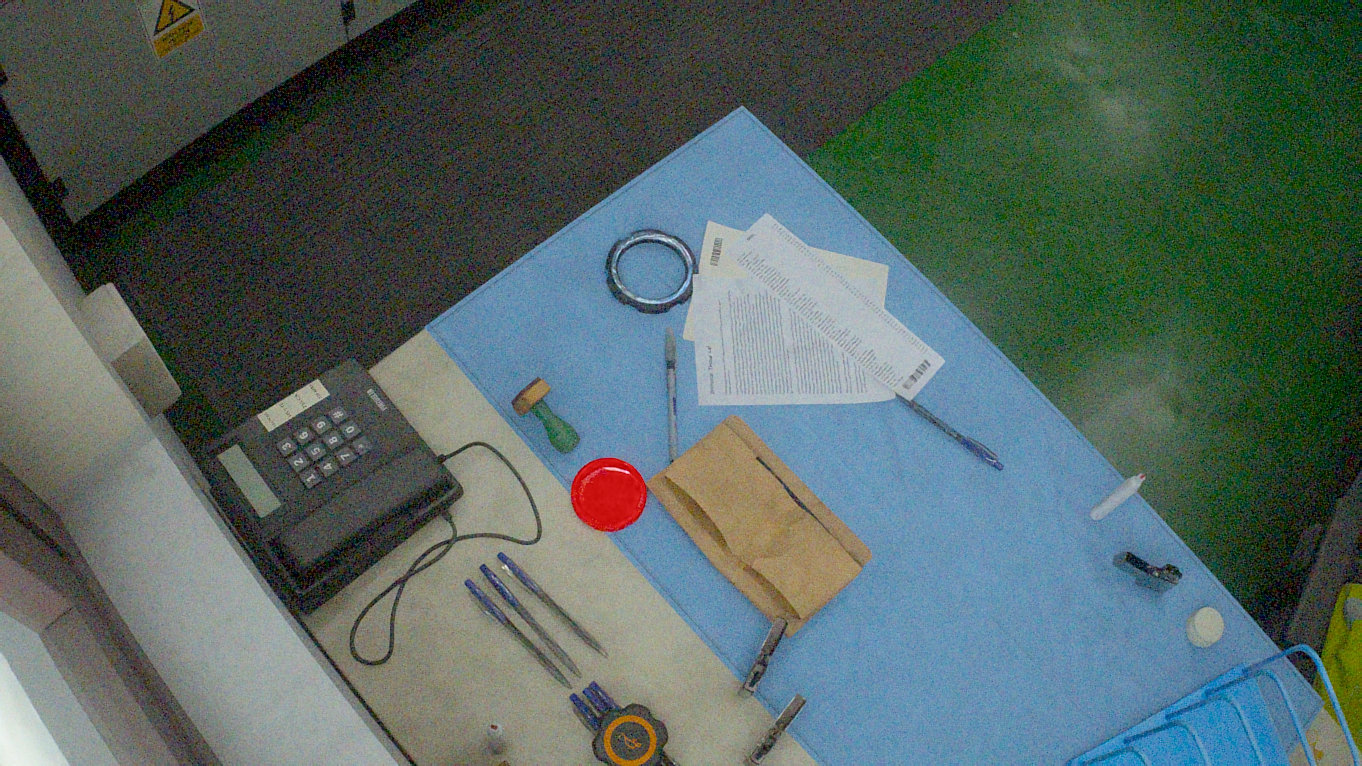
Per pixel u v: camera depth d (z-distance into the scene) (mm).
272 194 2140
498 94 2279
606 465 1160
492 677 1069
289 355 1999
